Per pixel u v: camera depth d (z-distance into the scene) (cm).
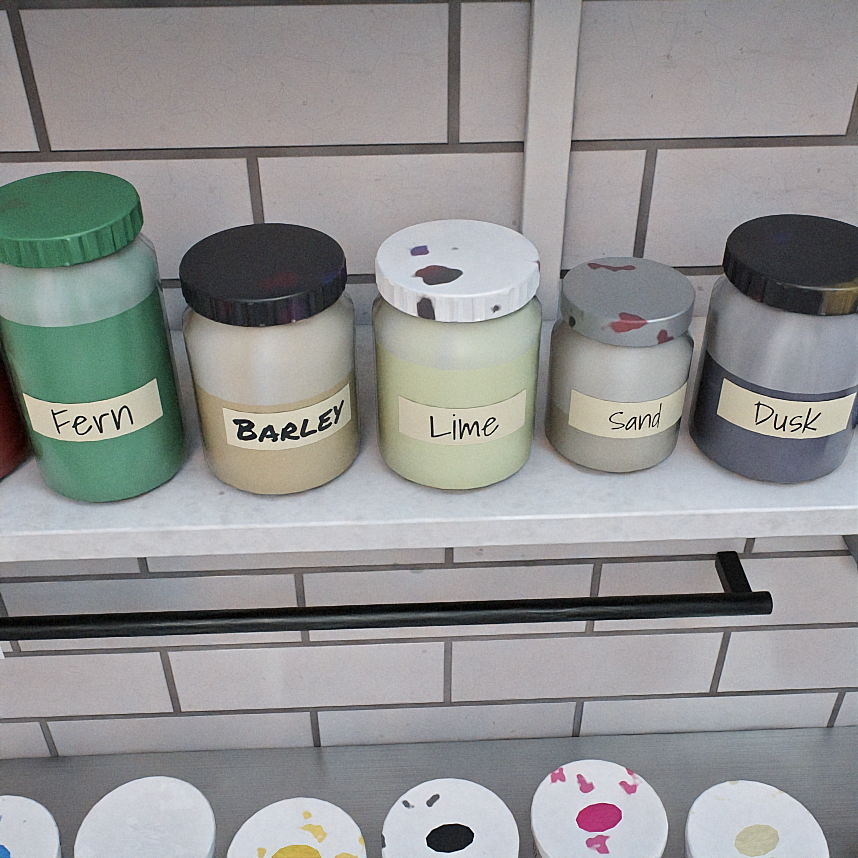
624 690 91.7
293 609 76.9
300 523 51.7
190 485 53.9
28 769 92.6
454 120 60.1
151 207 62.6
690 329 65.9
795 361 48.9
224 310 46.9
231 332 47.9
